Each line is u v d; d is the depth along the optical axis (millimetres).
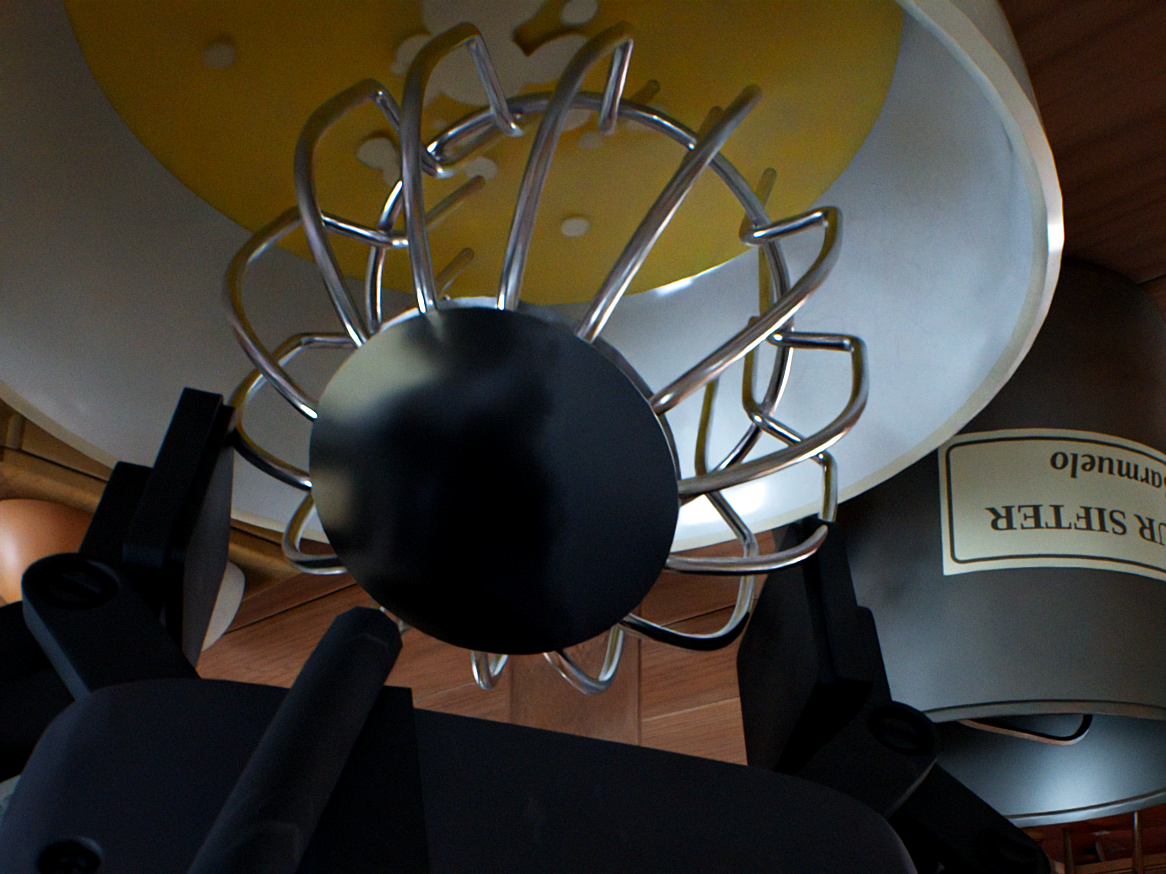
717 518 328
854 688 187
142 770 137
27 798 134
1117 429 364
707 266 322
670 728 796
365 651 144
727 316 323
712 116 242
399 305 332
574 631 189
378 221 224
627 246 165
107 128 274
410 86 171
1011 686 340
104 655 157
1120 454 361
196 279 303
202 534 183
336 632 146
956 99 244
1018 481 354
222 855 113
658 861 144
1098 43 303
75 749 138
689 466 333
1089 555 349
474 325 165
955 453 361
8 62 240
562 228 309
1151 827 5006
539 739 156
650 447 171
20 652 162
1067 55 307
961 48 182
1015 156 219
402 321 166
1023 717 458
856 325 299
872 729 187
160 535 170
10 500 448
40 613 159
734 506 326
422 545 183
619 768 155
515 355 166
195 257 302
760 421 232
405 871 131
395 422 173
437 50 180
